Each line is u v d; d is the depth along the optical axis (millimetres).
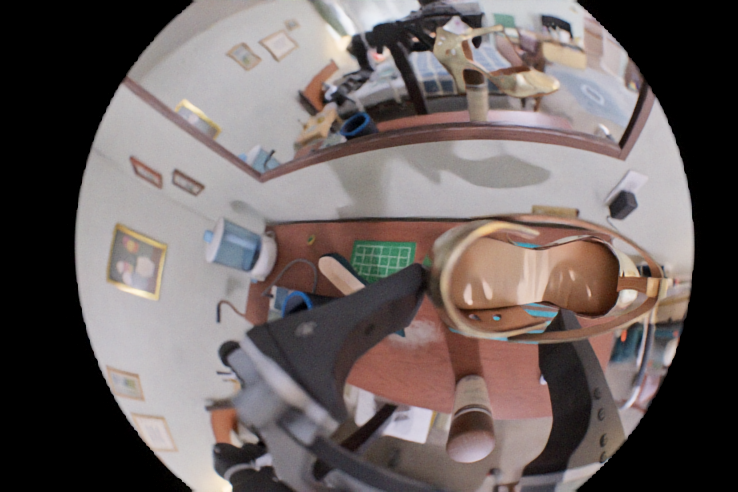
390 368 393
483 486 451
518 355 290
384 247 498
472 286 109
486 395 226
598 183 173
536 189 269
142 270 462
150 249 528
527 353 283
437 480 635
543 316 291
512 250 109
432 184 351
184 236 779
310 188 446
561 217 52
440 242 80
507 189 301
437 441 826
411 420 601
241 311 1203
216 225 486
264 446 277
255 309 655
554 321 65
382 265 484
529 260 109
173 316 654
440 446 798
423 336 390
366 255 512
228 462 105
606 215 226
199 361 762
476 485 484
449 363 347
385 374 391
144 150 200
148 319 455
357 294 76
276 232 733
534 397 233
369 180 378
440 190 365
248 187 473
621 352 388
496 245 109
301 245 636
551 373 51
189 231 813
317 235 616
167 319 603
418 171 322
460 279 110
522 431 610
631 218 174
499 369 298
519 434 608
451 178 319
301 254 622
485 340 334
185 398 515
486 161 253
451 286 111
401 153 285
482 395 221
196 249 871
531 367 266
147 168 288
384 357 407
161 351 486
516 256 108
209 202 652
